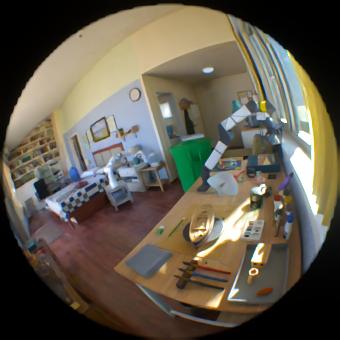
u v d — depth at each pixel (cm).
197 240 50.2
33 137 430.7
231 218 65.6
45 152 485.7
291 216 37.8
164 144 317.2
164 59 229.0
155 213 237.4
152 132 308.8
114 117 346.3
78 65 242.1
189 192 105.2
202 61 258.4
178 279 42.6
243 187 88.8
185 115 390.4
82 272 130.3
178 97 385.9
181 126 392.0
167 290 38.7
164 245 61.6
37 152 447.6
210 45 178.6
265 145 149.8
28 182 374.6
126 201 311.0
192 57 229.9
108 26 142.4
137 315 76.3
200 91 476.2
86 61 250.0
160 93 333.0
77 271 131.4
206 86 457.8
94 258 156.1
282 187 65.5
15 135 272.8
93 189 293.2
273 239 43.7
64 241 200.6
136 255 57.4
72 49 151.0
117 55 268.0
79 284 110.1
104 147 409.5
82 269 135.6
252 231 51.5
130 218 240.4
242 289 30.4
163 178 341.7
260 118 66.1
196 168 226.6
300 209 46.6
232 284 34.0
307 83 15.0
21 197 338.9
